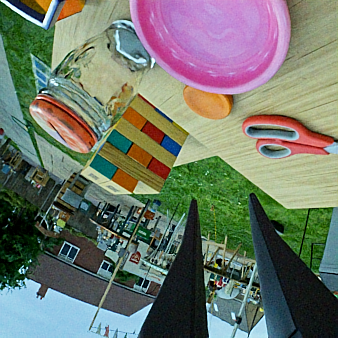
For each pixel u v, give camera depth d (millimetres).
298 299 73
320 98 205
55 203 4630
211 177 2039
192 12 168
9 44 1446
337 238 1385
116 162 508
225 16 163
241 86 189
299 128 234
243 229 3262
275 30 153
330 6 136
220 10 160
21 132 4226
